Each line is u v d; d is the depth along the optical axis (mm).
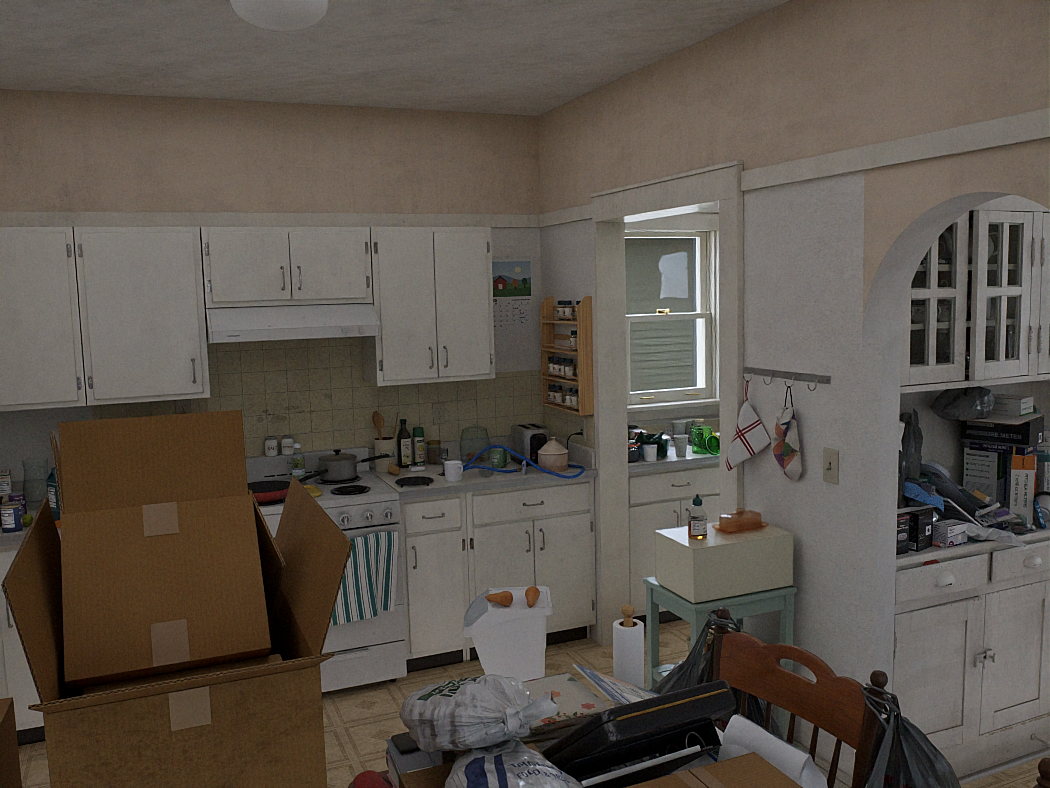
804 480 3041
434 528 4182
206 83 3887
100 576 1261
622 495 4510
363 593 3941
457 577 4250
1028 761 3329
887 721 1891
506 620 3843
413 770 1671
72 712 1066
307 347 4470
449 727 1418
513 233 4852
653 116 3766
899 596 2969
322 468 4301
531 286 4916
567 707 1783
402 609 4095
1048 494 3369
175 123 4140
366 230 4229
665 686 2325
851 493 2837
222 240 3969
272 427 4439
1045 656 3335
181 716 1116
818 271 2908
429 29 3184
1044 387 3658
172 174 4156
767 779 1385
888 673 2928
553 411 4897
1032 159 2177
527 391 4965
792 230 3011
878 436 2812
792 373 3057
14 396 3702
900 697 3048
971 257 3129
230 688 1138
